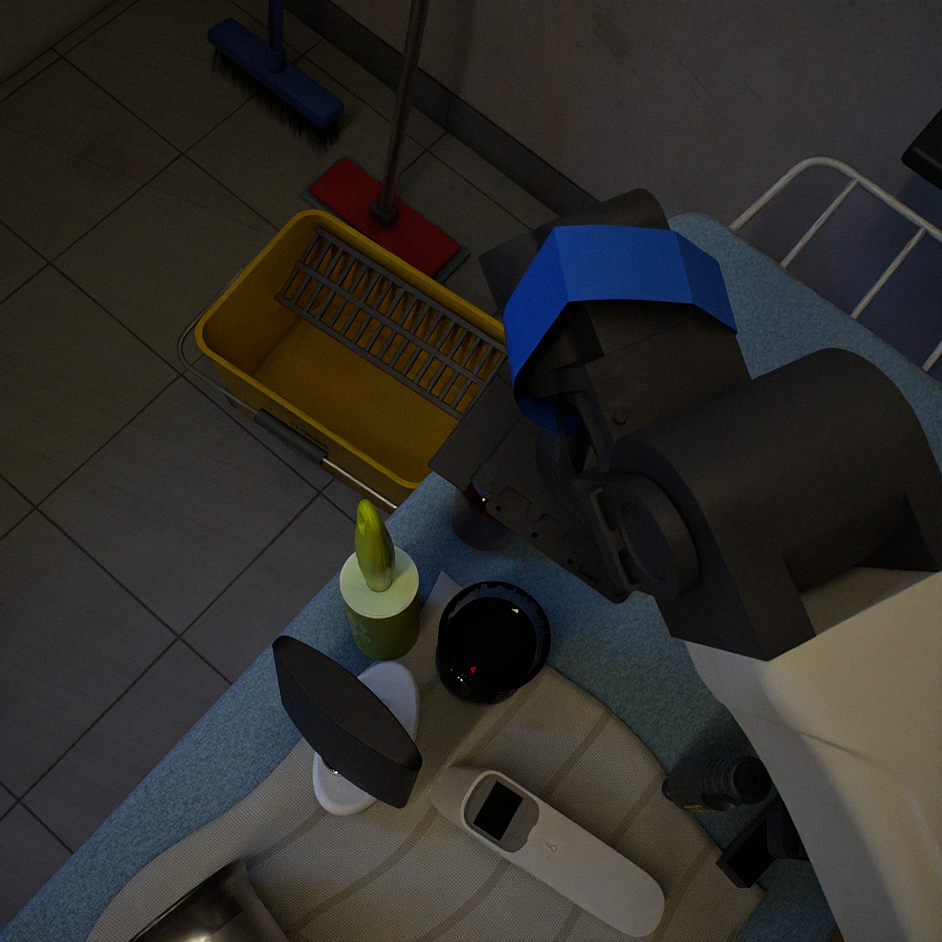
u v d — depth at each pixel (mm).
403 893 597
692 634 291
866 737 258
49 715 1447
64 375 1623
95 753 1435
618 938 599
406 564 561
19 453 1573
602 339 307
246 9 1901
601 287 294
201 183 1765
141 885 585
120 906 580
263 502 1581
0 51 1741
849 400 266
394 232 1731
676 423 271
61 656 1476
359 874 598
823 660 256
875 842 262
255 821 603
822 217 812
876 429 263
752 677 265
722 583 258
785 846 468
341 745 505
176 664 1486
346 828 607
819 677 256
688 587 269
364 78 1871
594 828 619
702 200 1534
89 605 1504
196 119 1809
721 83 1341
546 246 309
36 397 1606
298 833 603
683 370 313
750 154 1400
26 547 1525
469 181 1816
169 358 1649
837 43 1180
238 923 522
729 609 261
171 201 1748
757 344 745
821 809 280
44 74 1814
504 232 1786
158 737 1450
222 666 1491
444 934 592
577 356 326
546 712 640
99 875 587
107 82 1819
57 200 1729
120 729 1449
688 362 313
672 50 1356
